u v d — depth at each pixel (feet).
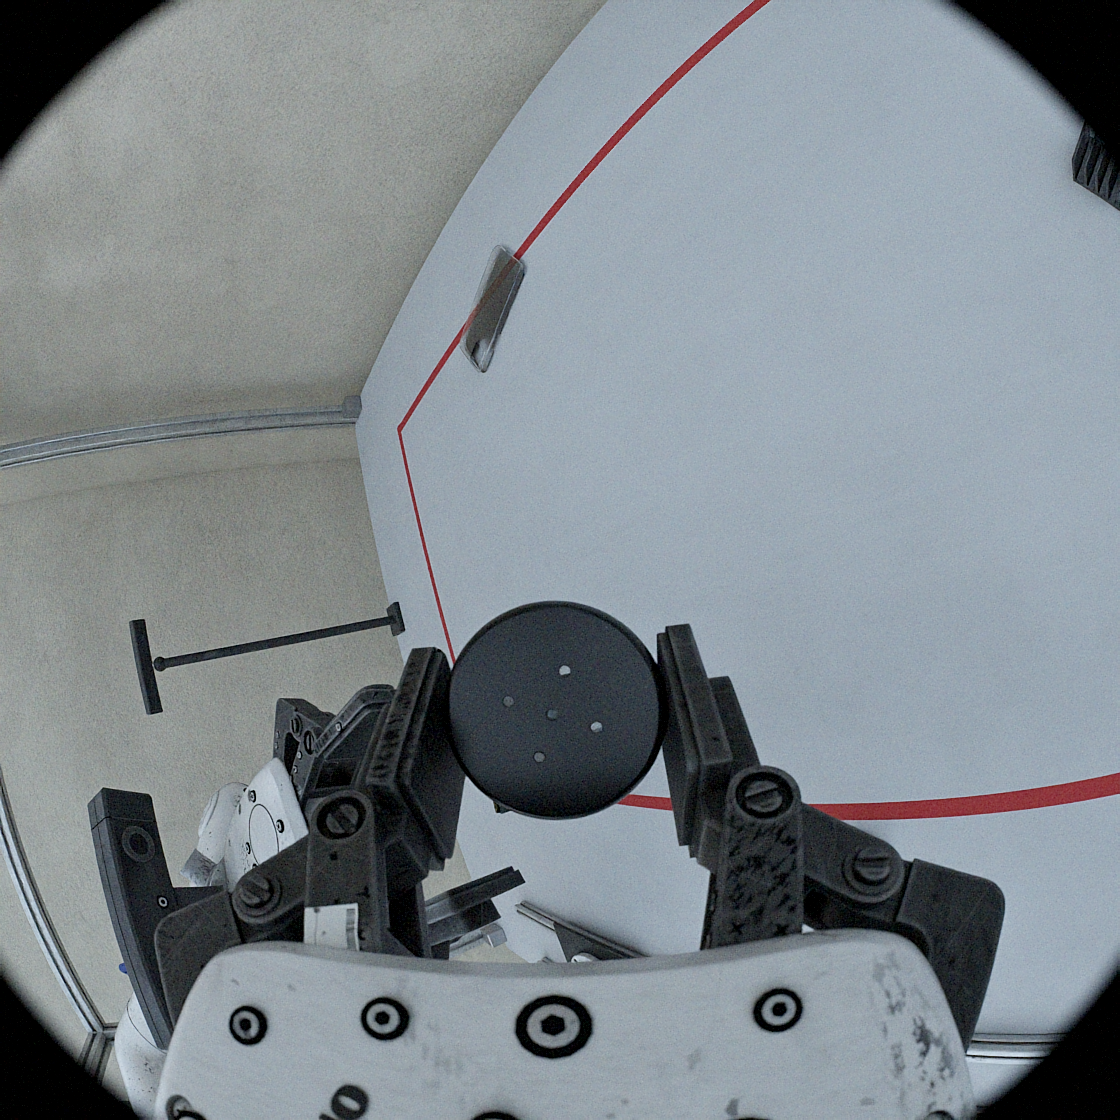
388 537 3.263
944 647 0.819
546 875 2.260
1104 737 0.524
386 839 0.252
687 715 0.284
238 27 0.824
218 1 0.664
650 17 0.970
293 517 4.417
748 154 0.931
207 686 3.603
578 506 1.676
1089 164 0.312
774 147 0.871
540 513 1.851
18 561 2.751
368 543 4.775
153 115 0.994
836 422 0.951
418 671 0.341
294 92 1.250
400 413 2.837
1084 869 0.510
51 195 0.991
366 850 0.228
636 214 1.256
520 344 1.802
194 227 1.685
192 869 0.642
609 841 1.801
